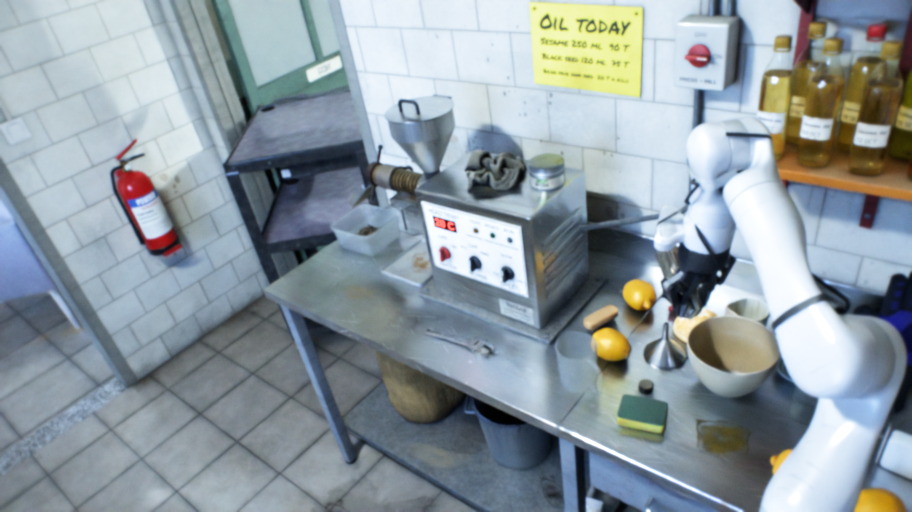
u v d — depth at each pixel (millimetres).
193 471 2523
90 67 2512
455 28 1725
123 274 2857
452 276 1669
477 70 1758
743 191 756
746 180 756
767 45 1247
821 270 1432
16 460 2727
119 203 2756
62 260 2629
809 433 708
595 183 1713
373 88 2077
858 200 1296
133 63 2638
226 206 3180
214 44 2731
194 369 3064
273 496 2360
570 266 1577
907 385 1166
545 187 1448
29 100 2376
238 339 3210
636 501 1354
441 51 1803
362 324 1713
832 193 1323
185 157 2938
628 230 1729
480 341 1561
